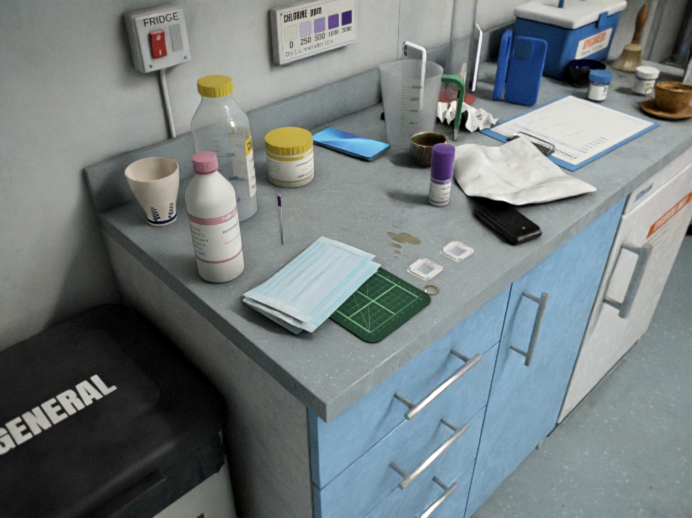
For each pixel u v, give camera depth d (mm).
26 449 836
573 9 1533
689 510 1574
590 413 1826
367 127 1329
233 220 851
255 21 1128
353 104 1380
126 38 975
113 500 813
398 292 873
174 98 1080
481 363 1063
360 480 921
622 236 1325
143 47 962
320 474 823
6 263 997
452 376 897
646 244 1317
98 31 940
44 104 931
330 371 755
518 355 1184
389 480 1001
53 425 868
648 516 1561
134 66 998
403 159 1208
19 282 1027
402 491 1065
